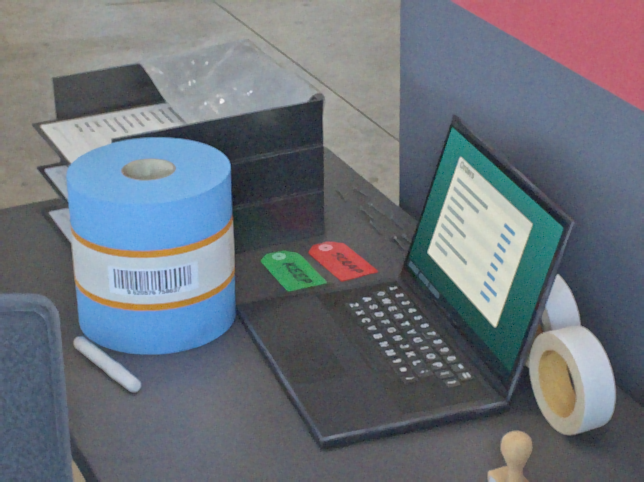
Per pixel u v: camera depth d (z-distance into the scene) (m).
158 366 1.949
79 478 2.393
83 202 1.916
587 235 1.988
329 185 2.407
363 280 2.138
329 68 4.985
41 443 1.542
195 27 5.342
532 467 1.750
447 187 2.028
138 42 5.219
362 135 4.511
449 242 2.005
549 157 2.033
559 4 1.941
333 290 2.080
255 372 1.933
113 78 2.301
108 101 2.311
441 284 2.009
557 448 1.782
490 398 1.845
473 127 2.198
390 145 4.446
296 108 2.163
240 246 2.210
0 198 4.172
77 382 1.918
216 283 1.976
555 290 1.881
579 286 2.029
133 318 1.953
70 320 2.052
